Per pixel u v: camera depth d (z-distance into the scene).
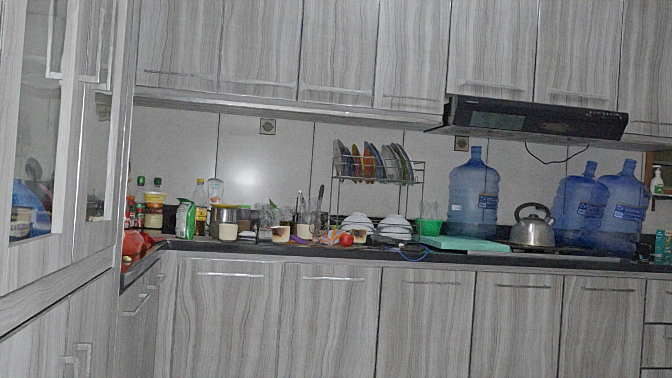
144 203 2.756
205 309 2.236
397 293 2.378
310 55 2.570
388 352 2.372
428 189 3.042
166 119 2.795
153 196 2.618
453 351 2.424
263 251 2.256
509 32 2.746
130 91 1.345
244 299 2.263
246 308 2.265
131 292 1.594
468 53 2.708
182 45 2.468
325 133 2.939
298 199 2.915
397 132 3.009
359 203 2.974
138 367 1.807
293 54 2.556
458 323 2.428
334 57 2.590
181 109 2.791
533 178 3.153
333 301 2.329
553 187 3.175
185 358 2.223
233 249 2.234
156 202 2.627
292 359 2.299
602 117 2.699
